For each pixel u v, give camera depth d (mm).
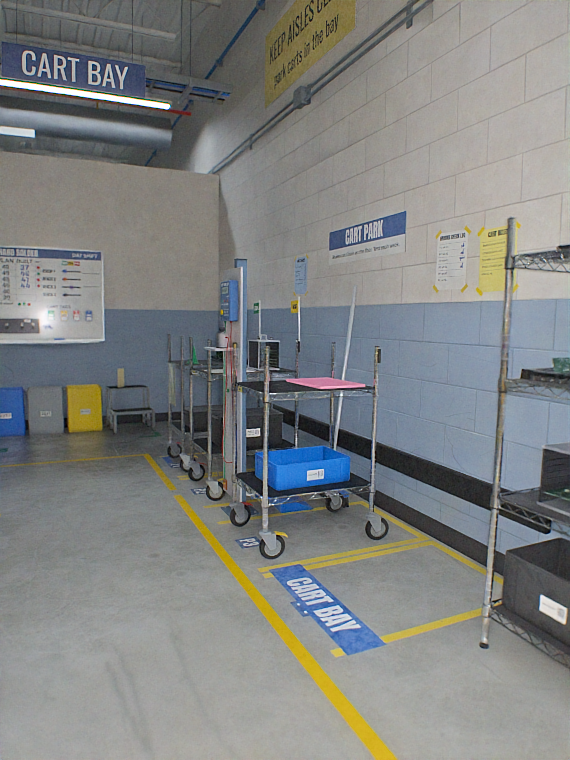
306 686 1635
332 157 3621
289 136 4219
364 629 1952
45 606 2063
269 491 2588
